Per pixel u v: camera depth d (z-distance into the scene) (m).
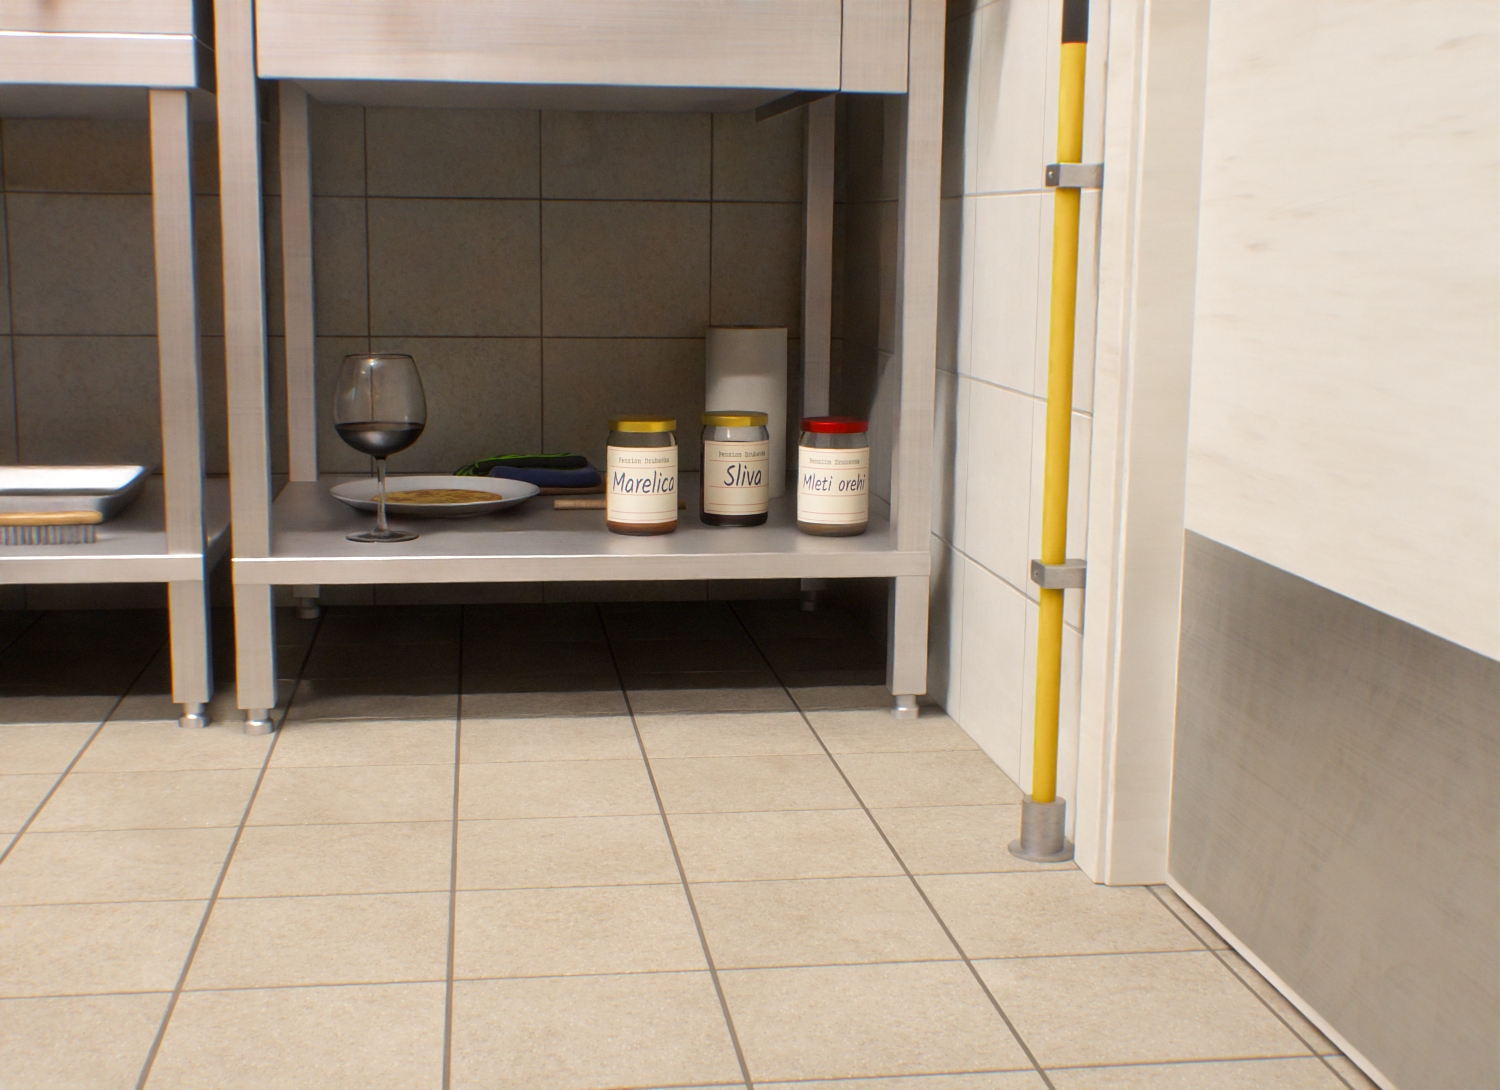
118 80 1.995
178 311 2.081
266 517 2.097
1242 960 1.509
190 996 1.415
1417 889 1.211
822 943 1.535
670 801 1.910
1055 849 1.749
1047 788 1.746
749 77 2.063
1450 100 1.161
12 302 2.728
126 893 1.631
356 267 2.783
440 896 1.632
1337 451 1.319
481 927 1.561
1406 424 1.220
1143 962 1.503
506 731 2.167
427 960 1.490
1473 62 1.134
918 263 2.145
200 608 2.139
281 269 2.769
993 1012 1.403
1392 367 1.238
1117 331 1.603
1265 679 1.442
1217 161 1.526
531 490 2.510
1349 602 1.301
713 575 2.174
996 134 2.023
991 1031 1.370
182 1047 1.328
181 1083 1.272
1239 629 1.490
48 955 1.491
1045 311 1.856
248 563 2.102
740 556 2.174
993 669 2.060
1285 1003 1.426
